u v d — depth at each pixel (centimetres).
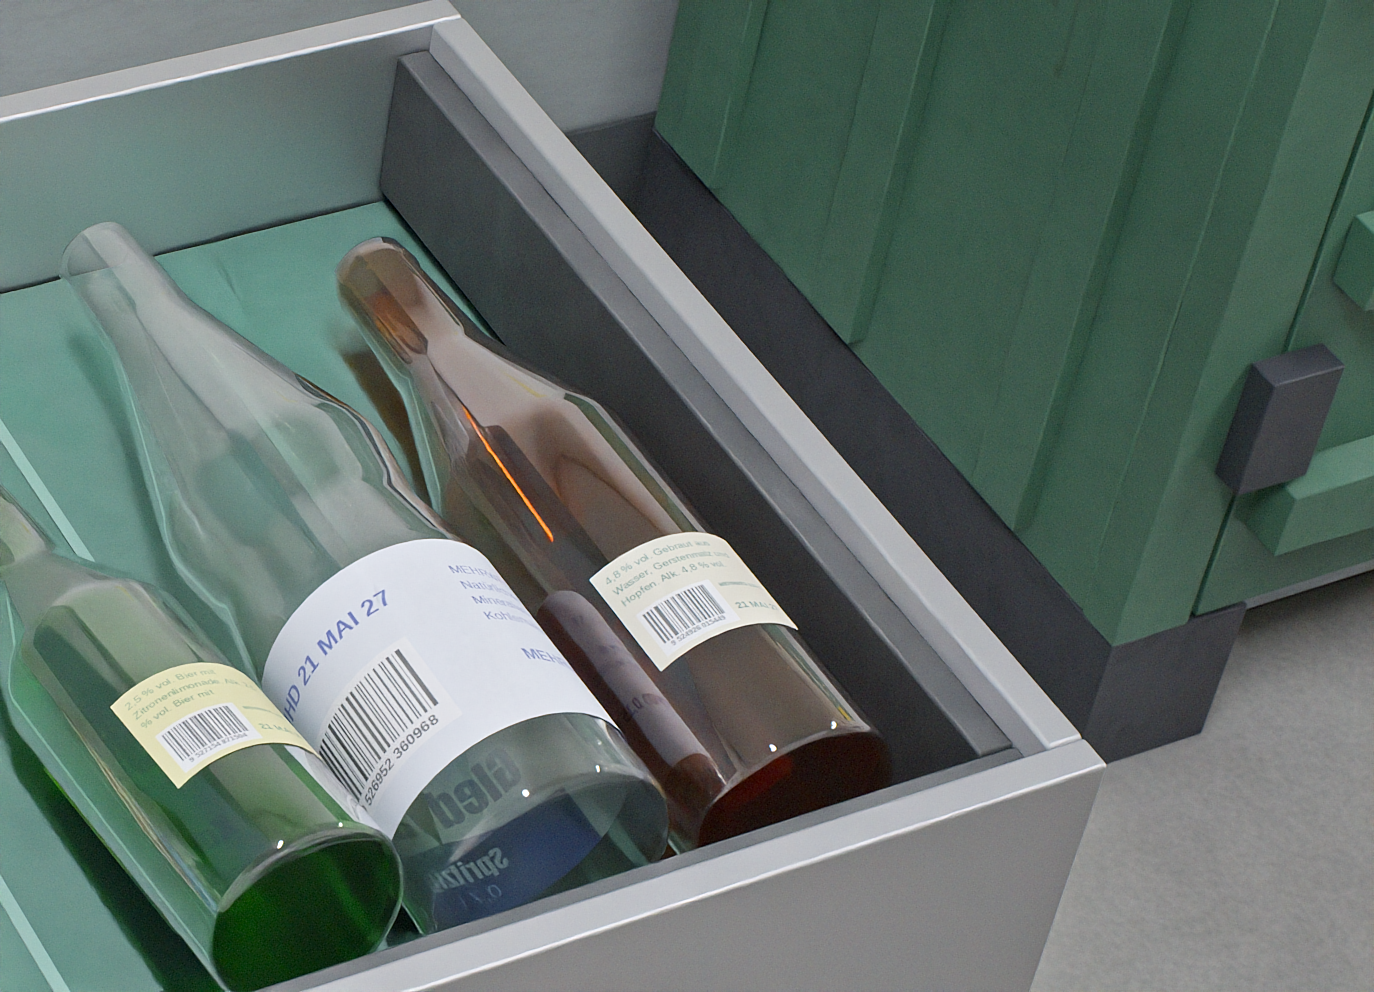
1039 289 257.9
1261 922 263.7
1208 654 269.3
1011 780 111.8
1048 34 252.8
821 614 119.7
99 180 132.8
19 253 133.3
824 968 112.9
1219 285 243.8
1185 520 257.3
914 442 278.2
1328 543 266.9
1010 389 263.6
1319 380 249.0
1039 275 257.5
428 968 105.1
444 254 135.6
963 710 115.1
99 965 113.5
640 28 297.6
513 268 131.5
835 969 113.2
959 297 268.9
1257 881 266.3
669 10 297.8
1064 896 263.8
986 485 268.9
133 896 115.4
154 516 126.9
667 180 299.0
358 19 134.6
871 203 272.7
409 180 136.6
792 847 109.3
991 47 258.5
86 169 132.2
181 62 132.1
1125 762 273.2
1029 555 269.2
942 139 266.0
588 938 106.5
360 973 104.8
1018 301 262.9
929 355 273.8
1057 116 254.1
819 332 285.5
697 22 289.7
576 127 301.6
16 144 130.0
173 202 135.0
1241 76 237.0
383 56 134.9
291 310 134.6
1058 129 254.3
